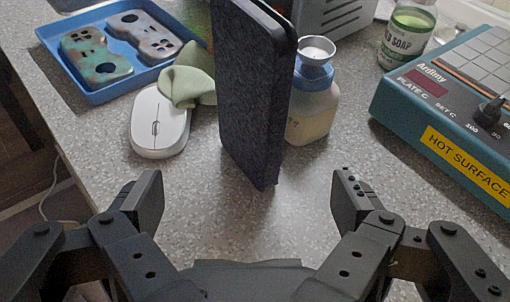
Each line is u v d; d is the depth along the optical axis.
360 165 0.377
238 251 0.309
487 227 0.336
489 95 0.359
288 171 0.367
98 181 0.348
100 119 0.401
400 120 0.379
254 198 0.344
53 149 1.467
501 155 0.312
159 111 0.373
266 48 0.227
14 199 1.310
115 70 0.434
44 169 1.401
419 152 0.393
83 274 0.116
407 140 0.383
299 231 0.324
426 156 0.373
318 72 0.342
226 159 0.373
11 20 0.518
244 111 0.297
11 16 0.525
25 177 1.373
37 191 1.336
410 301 0.289
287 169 0.369
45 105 0.411
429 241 0.115
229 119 0.334
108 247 0.097
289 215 0.334
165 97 0.385
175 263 0.300
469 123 0.335
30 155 1.442
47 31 0.482
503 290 0.091
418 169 0.377
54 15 0.533
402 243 0.117
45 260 0.102
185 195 0.343
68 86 0.433
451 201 0.353
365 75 0.475
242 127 0.315
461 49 0.399
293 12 0.418
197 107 0.421
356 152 0.388
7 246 1.194
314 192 0.352
